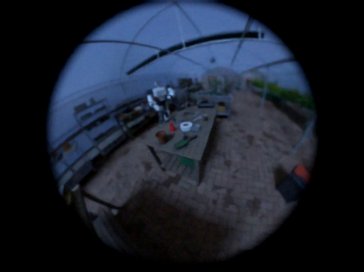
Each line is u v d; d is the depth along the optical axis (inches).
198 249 17.01
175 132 41.24
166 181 50.39
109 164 68.98
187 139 35.02
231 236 18.71
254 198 29.58
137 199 40.72
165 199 40.36
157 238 22.39
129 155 77.38
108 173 59.17
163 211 34.54
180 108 51.61
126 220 28.93
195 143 32.08
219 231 22.27
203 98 231.38
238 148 61.77
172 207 36.14
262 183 34.14
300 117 72.53
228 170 48.78
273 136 61.23
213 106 61.54
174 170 46.49
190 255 14.96
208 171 51.59
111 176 56.35
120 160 72.49
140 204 38.01
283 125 69.75
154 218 31.29
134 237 21.48
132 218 30.42
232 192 36.60
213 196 37.68
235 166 49.73
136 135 110.73
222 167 51.66
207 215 30.08
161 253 15.96
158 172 57.14
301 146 38.36
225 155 59.36
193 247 18.12
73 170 48.34
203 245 18.28
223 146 67.43
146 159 69.82
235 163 51.61
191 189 43.68
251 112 112.85
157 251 16.69
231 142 69.30
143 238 21.73
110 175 57.21
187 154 28.12
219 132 84.76
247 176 41.40
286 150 43.66
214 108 61.11
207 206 33.94
